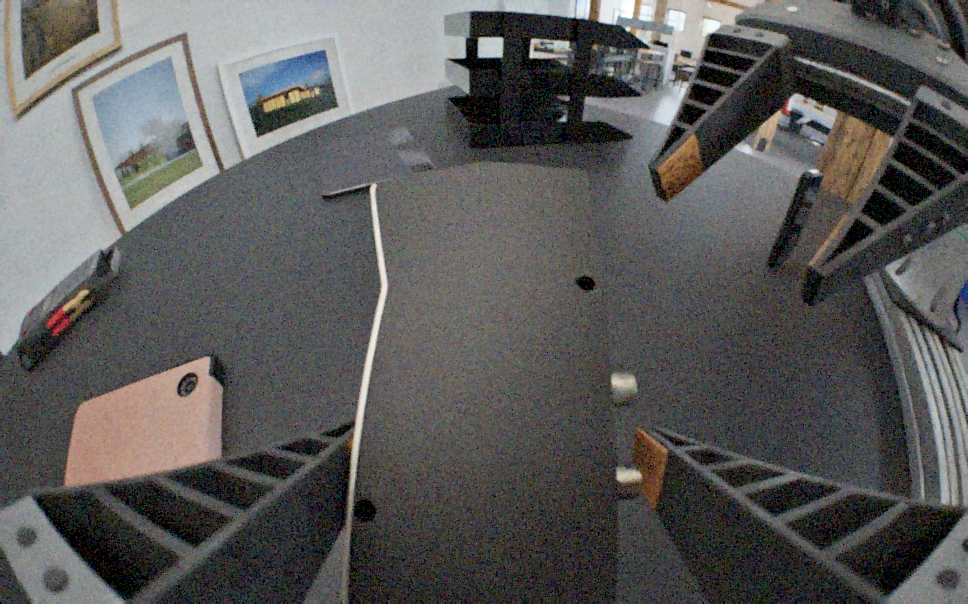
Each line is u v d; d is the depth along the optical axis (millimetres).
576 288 101
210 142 623
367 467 72
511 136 542
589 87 525
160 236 362
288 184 457
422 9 1013
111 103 346
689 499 64
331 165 485
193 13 423
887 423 194
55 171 280
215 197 442
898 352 237
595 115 780
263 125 749
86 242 431
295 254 329
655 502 79
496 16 400
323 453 65
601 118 762
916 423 171
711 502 56
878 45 55
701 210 442
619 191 459
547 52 4595
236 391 209
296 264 317
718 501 54
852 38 63
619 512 172
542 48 4580
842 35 66
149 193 526
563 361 90
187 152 582
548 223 112
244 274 304
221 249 335
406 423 79
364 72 989
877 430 191
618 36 466
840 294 329
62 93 210
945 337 215
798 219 303
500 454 77
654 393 231
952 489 95
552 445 79
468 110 722
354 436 80
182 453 149
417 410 81
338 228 365
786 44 88
